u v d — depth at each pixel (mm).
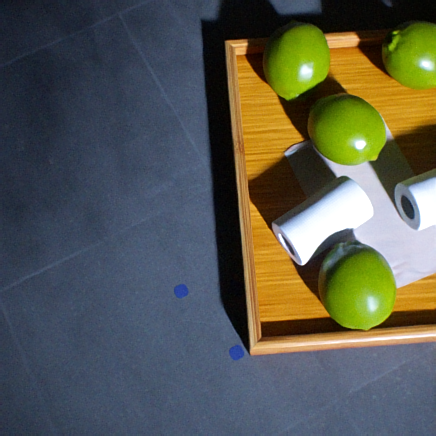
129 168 603
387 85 598
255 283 524
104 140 613
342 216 509
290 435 518
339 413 523
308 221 507
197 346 544
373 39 604
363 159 535
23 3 670
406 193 523
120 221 585
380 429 518
